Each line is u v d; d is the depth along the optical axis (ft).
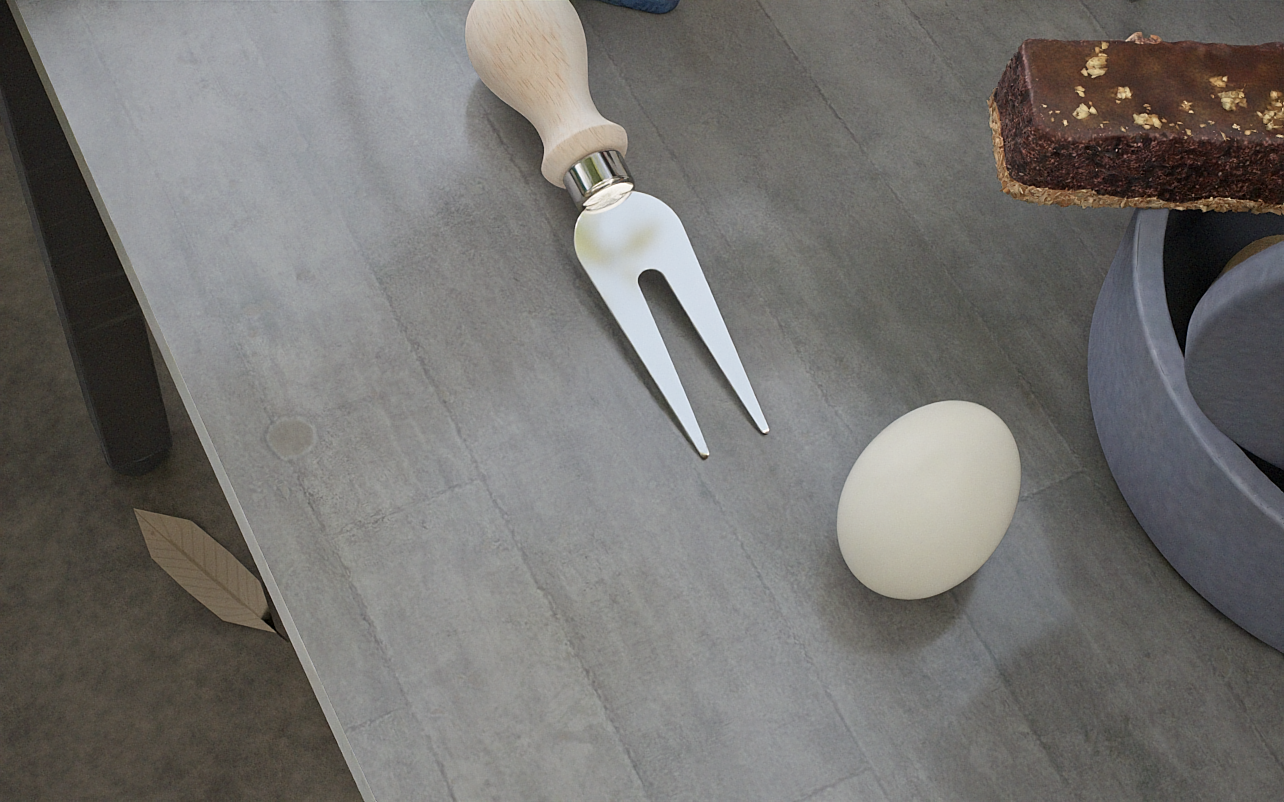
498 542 1.713
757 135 1.965
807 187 1.936
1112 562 1.744
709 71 2.003
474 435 1.766
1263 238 1.742
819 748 1.635
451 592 1.685
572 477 1.751
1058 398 1.830
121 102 1.932
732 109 1.980
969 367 1.840
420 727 1.620
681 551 1.720
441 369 1.799
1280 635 1.673
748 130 1.967
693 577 1.708
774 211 1.918
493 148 1.933
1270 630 1.677
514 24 1.870
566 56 1.877
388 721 1.621
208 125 1.924
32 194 3.456
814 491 1.760
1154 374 1.645
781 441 1.785
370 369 1.793
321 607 1.669
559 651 1.664
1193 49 1.695
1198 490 1.636
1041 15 2.078
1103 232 1.934
